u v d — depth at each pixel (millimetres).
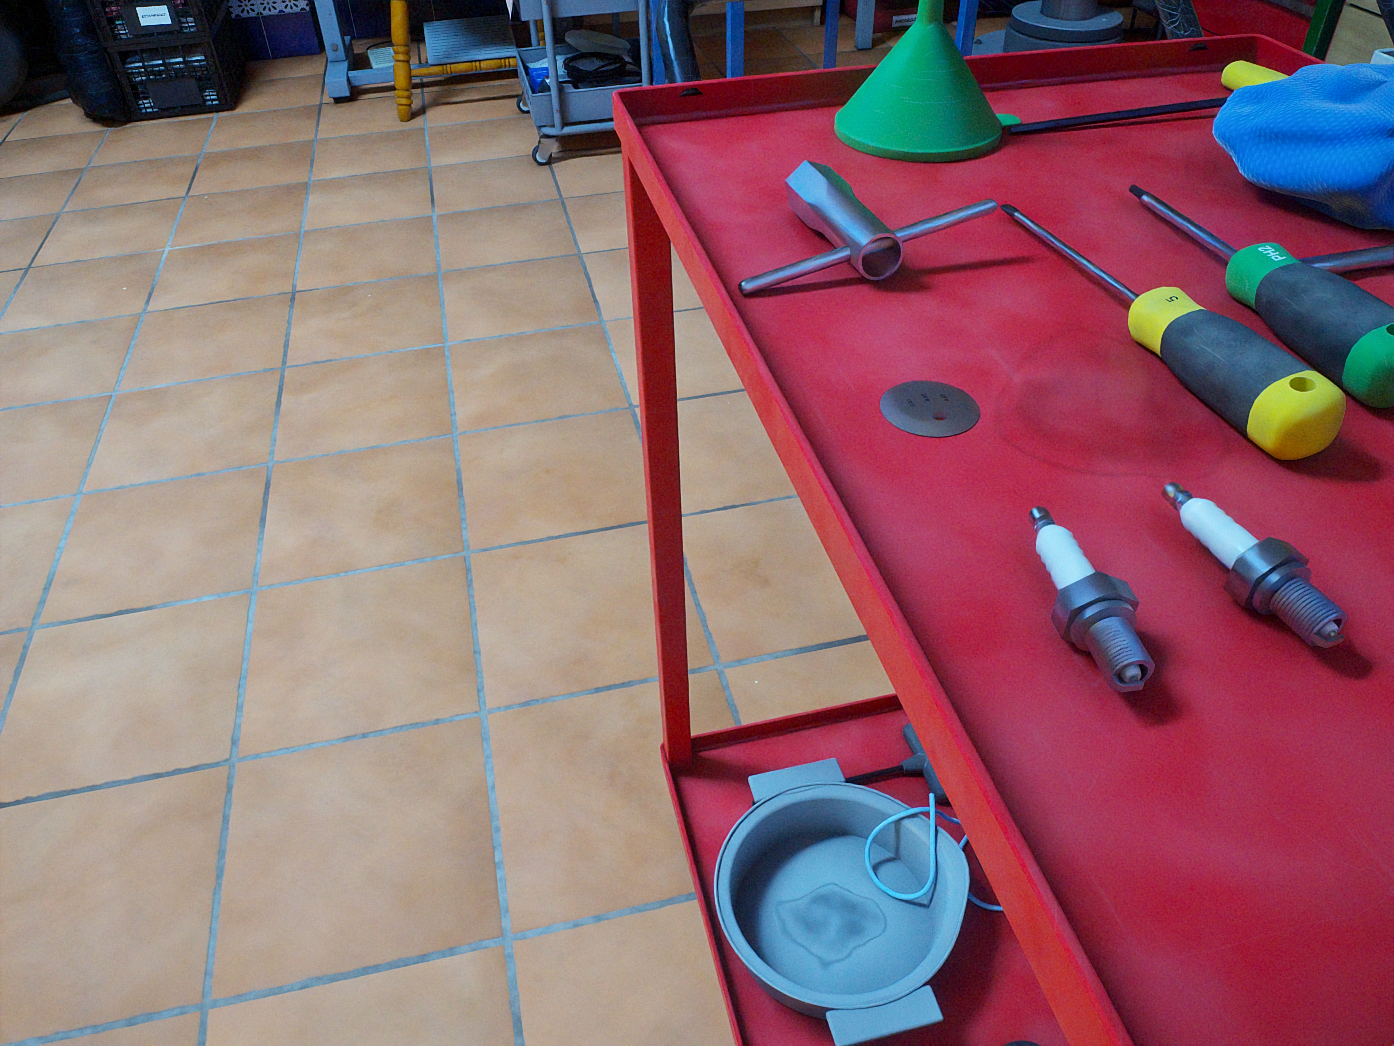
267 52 3340
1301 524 334
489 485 1602
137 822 1149
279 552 1494
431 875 1095
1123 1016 215
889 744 1062
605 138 2719
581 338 1934
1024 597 311
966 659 293
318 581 1445
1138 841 247
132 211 2443
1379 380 368
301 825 1144
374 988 1002
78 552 1502
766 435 1688
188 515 1562
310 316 2024
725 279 469
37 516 1569
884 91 574
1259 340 369
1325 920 230
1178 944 227
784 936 903
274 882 1091
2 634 1379
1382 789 256
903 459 364
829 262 458
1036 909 217
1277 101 515
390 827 1141
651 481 782
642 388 728
